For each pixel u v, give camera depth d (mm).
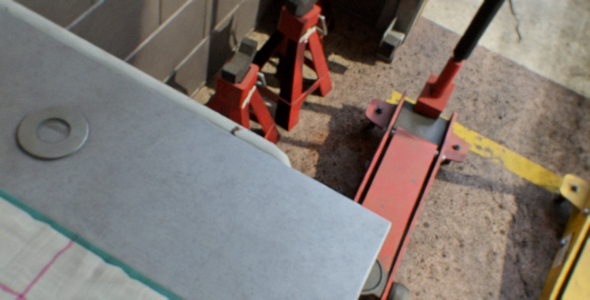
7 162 322
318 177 1619
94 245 303
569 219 1665
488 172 1753
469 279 1522
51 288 286
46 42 378
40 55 371
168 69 1412
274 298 306
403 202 1473
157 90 471
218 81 1323
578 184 1670
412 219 1479
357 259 330
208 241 318
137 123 355
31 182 318
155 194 328
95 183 325
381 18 1983
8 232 297
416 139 1568
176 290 298
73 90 360
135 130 351
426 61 1995
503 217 1664
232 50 1810
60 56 373
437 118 1660
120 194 324
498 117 1903
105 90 365
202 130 361
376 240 339
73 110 348
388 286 1375
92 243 303
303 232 333
